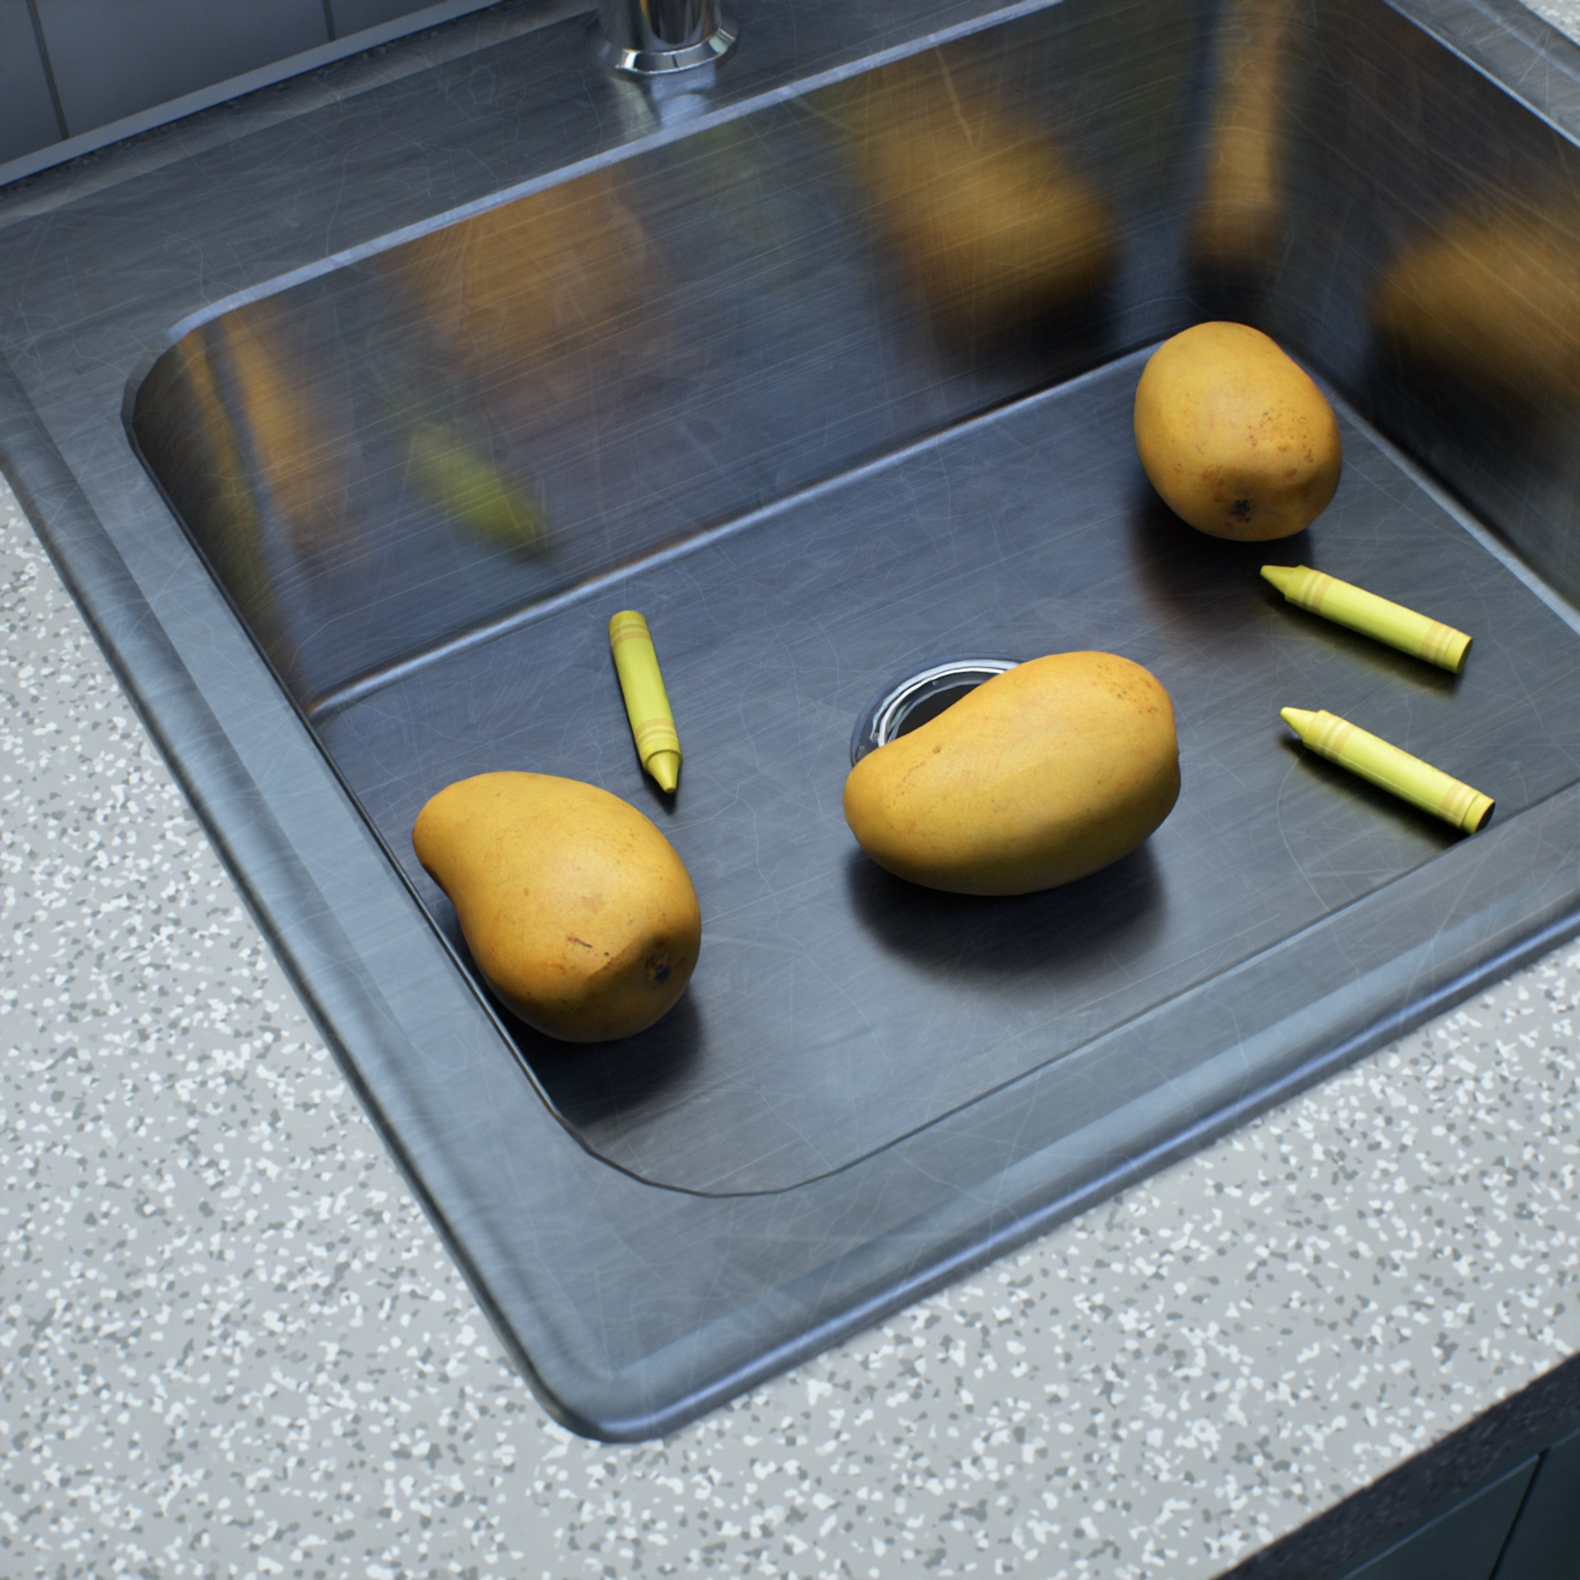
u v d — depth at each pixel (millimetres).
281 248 854
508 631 978
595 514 972
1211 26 973
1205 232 1035
